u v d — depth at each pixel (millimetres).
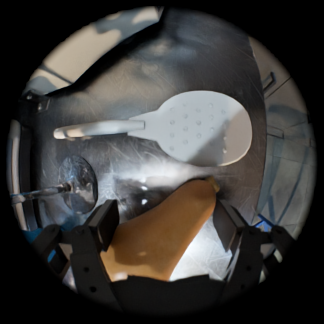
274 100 350
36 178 162
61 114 147
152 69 124
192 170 119
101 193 136
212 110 110
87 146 138
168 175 123
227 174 114
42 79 93
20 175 130
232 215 76
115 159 132
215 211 99
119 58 131
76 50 86
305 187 759
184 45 117
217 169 116
